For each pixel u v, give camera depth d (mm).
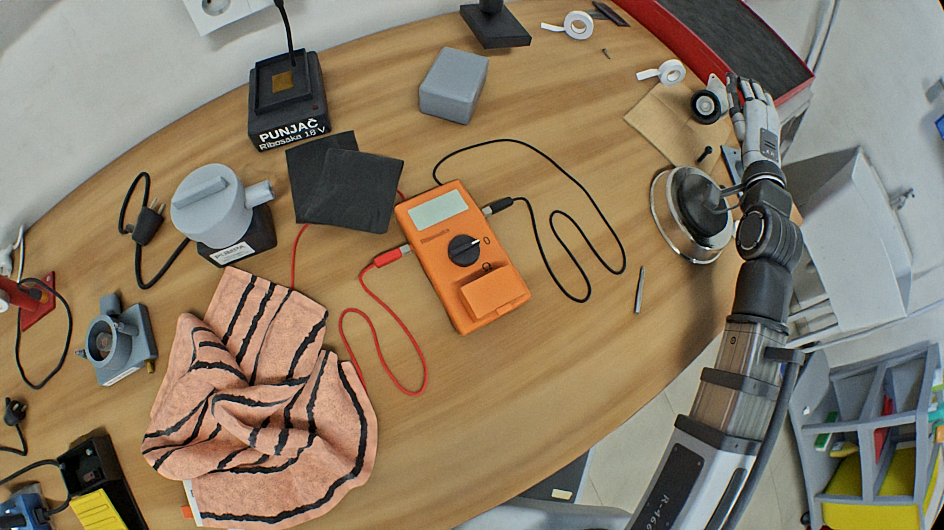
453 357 357
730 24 531
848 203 512
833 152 696
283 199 433
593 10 584
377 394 347
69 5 241
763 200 261
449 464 318
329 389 320
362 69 515
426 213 387
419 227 382
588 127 459
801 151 871
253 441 286
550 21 562
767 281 236
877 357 561
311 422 325
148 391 349
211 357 316
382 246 405
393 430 333
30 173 386
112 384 351
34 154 368
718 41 488
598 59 519
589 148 446
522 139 452
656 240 393
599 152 443
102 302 358
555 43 534
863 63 371
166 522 289
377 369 356
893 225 418
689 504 211
